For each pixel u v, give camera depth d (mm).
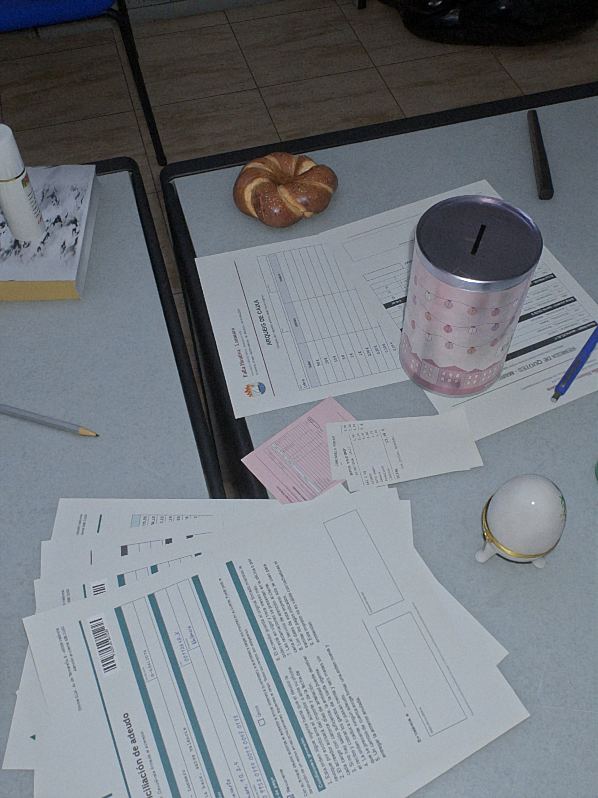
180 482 669
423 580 612
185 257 827
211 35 2410
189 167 909
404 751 541
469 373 685
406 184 888
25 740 550
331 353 748
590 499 656
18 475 674
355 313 777
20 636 594
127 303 788
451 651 580
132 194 883
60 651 578
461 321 629
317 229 847
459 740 545
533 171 899
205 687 567
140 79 1885
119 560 625
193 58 2339
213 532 638
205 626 593
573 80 2257
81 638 586
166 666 576
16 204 761
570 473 671
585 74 2273
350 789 528
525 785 532
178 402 717
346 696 562
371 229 845
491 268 602
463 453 681
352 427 697
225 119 2165
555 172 898
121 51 2364
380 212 862
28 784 535
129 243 837
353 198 875
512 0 2207
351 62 2319
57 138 2124
